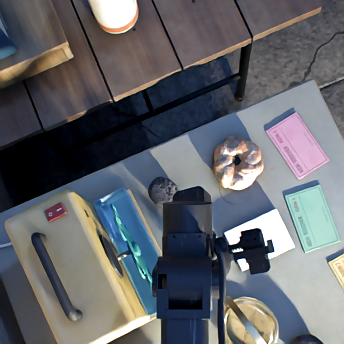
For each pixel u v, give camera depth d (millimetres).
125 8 1093
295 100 1132
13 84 1181
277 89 1897
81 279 892
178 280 686
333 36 1905
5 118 1173
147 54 1168
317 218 1097
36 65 1144
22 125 1168
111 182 1139
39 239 864
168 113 1916
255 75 1908
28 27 1087
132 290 1012
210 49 1159
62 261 898
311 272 1087
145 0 1183
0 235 1142
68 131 1932
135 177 1136
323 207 1099
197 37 1164
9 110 1175
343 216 1096
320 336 1071
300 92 1133
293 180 1112
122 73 1166
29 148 1935
